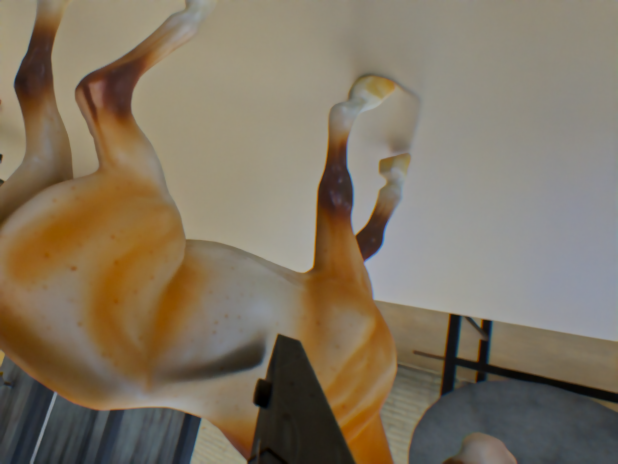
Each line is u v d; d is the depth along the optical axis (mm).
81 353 93
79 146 310
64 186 108
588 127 142
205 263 114
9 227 100
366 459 126
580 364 3106
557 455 1723
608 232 192
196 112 215
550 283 259
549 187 177
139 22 168
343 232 138
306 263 387
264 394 92
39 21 142
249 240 381
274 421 82
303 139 205
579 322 300
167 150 266
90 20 177
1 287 97
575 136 147
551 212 192
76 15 177
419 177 202
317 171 228
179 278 109
